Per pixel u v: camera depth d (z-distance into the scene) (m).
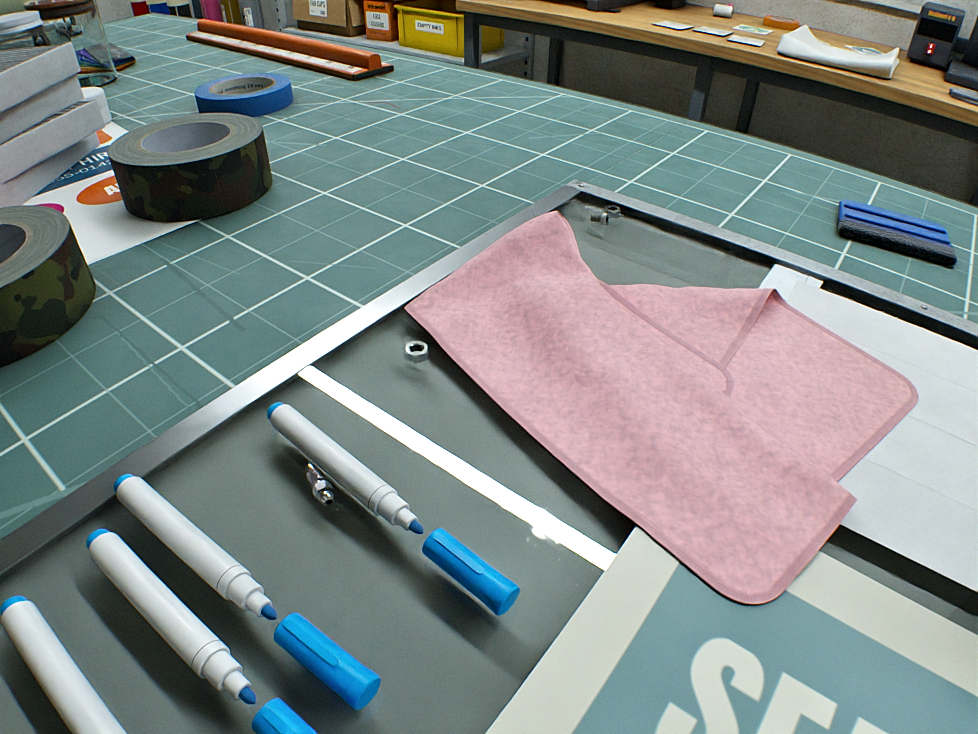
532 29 1.874
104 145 0.625
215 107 0.673
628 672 0.216
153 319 0.382
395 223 0.483
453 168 0.570
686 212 0.510
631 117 0.702
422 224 0.482
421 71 0.841
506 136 0.639
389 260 0.439
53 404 0.320
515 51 2.513
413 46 2.529
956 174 1.822
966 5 1.556
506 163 0.581
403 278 0.421
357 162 0.579
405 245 0.456
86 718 0.186
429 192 0.528
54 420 0.311
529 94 0.761
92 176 0.561
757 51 1.492
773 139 2.161
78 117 0.552
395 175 0.556
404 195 0.523
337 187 0.535
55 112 0.545
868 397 0.334
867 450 0.303
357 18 2.670
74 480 0.281
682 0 1.979
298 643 0.212
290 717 0.193
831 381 0.344
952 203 0.559
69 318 0.370
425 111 0.700
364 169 0.566
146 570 0.234
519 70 2.681
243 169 0.488
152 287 0.410
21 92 0.490
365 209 0.502
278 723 0.190
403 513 0.260
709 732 0.199
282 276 0.421
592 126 0.672
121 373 0.341
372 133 0.642
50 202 0.517
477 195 0.525
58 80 0.535
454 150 0.605
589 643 0.225
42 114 0.529
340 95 0.750
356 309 0.392
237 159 0.479
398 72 0.836
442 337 0.365
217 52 0.951
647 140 0.643
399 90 0.767
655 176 0.568
